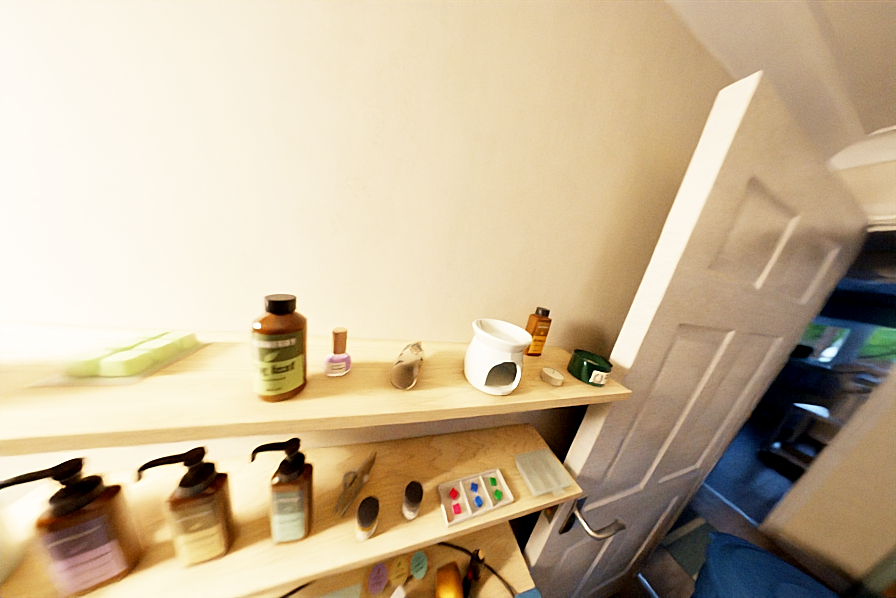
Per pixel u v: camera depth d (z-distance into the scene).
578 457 0.459
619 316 0.564
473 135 0.321
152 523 0.260
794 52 0.417
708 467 0.840
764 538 1.324
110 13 0.191
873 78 0.441
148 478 0.303
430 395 0.248
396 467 0.392
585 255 0.462
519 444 0.499
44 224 0.217
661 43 0.368
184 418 0.162
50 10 0.181
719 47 0.398
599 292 0.511
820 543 1.176
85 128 0.207
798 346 2.873
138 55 0.203
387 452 0.418
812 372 2.705
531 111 0.336
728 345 0.498
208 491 0.218
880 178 0.569
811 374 2.711
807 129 0.552
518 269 0.419
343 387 0.232
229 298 0.288
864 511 1.078
